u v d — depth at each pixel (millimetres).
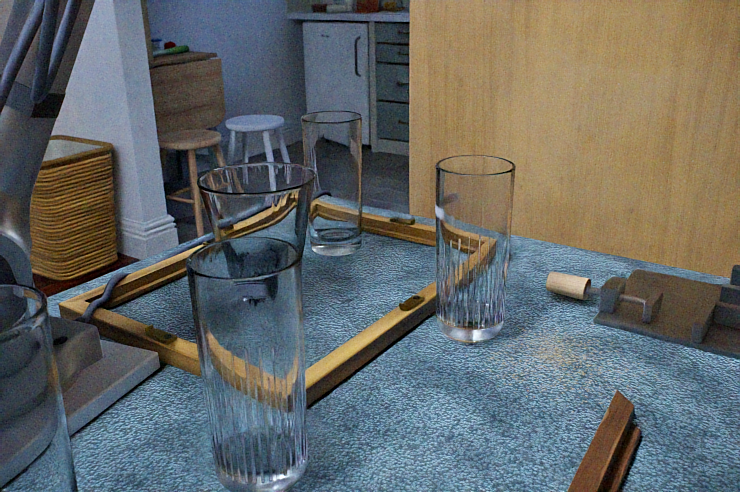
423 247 813
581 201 822
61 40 430
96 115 2999
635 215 791
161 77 3569
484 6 817
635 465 455
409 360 581
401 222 836
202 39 4264
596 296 686
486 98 850
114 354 569
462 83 862
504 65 825
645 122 755
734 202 729
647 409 511
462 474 450
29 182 485
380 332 591
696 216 754
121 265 3038
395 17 4351
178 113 3700
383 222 848
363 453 472
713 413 505
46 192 2702
